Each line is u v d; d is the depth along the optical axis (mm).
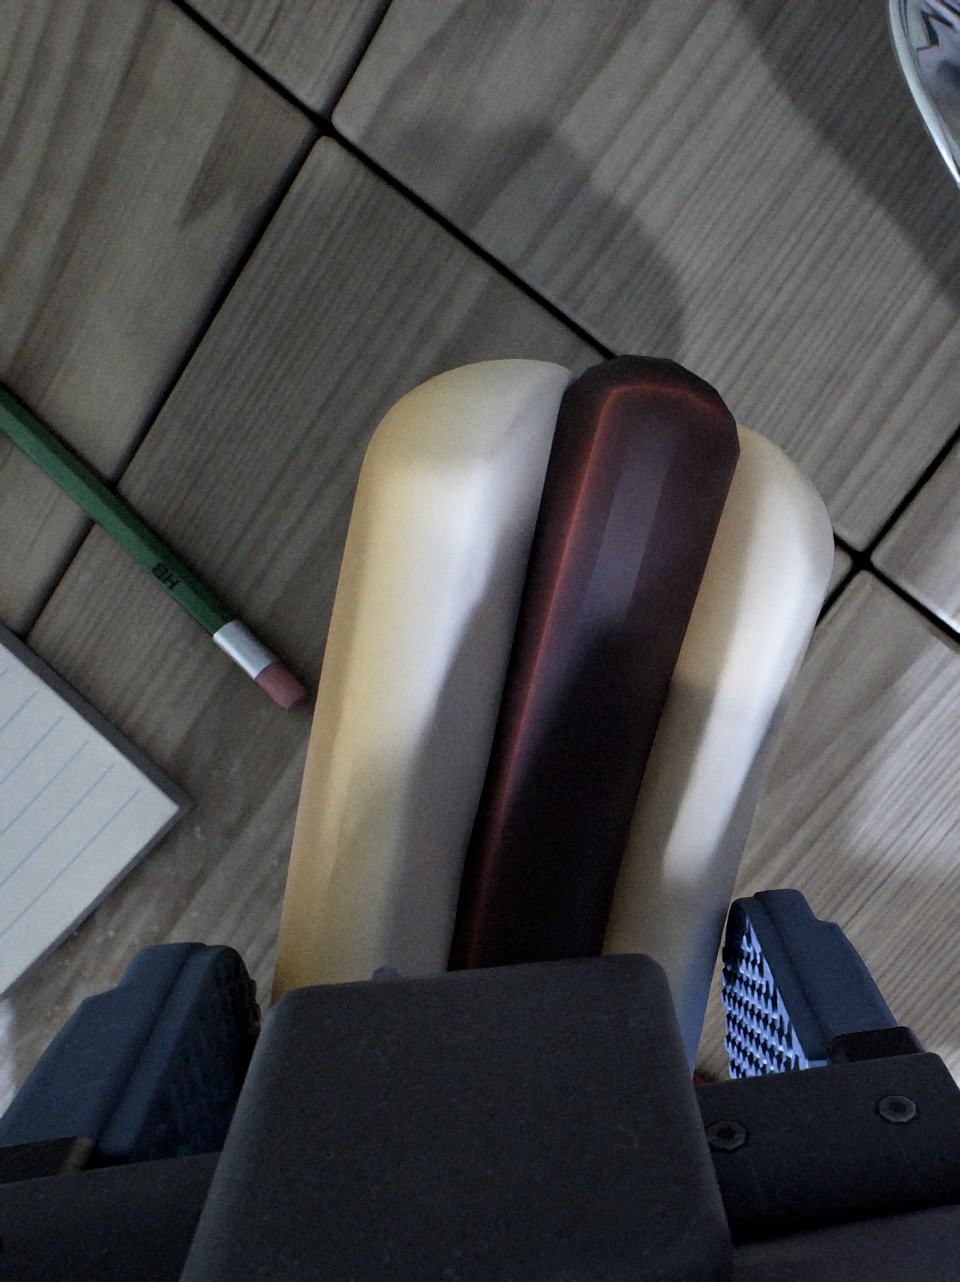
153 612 260
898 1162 103
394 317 243
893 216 234
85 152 238
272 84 242
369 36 233
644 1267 65
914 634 254
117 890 277
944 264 236
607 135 233
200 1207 93
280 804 270
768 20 226
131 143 237
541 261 239
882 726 260
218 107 235
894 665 256
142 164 238
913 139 231
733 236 236
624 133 232
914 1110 109
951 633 272
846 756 262
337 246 240
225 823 272
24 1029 287
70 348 247
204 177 238
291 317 244
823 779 263
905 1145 105
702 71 229
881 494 247
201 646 262
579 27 228
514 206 237
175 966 137
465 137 234
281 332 244
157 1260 88
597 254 238
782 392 243
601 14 227
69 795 264
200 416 249
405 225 238
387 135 234
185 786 270
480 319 242
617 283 239
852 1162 102
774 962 147
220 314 245
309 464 251
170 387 251
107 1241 89
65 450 249
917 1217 97
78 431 251
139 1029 124
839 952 149
